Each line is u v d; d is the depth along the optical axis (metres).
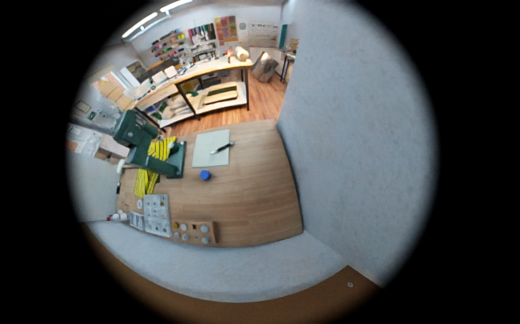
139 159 0.133
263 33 1.724
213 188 0.278
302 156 0.251
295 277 0.076
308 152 0.218
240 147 0.331
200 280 0.074
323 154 0.162
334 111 0.110
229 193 0.273
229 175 0.294
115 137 0.074
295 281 0.067
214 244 0.204
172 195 0.260
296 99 0.211
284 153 0.322
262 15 1.068
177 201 0.253
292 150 0.311
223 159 0.314
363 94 0.053
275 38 1.877
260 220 0.241
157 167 0.193
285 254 0.150
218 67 0.735
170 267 0.083
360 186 0.078
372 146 0.059
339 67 0.065
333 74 0.081
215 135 0.350
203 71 0.726
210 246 0.200
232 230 0.228
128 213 0.189
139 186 0.249
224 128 0.365
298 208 0.251
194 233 0.195
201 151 0.326
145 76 1.535
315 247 0.138
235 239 0.216
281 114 0.337
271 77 2.319
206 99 1.321
